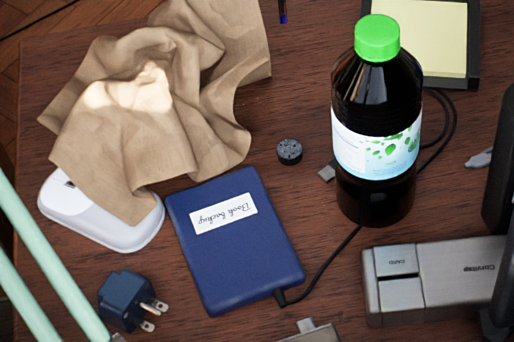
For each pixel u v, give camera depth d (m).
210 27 0.819
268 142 0.772
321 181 0.746
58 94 0.774
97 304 0.677
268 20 0.864
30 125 0.789
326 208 0.729
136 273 0.657
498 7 0.870
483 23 0.857
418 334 0.658
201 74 0.779
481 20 0.860
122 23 0.866
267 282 0.670
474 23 0.828
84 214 0.705
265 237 0.695
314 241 0.710
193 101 0.750
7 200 0.335
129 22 0.867
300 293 0.681
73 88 0.786
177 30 0.760
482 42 0.842
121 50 0.769
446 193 0.736
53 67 0.832
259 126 0.783
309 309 0.673
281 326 0.664
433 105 0.795
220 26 0.818
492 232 0.693
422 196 0.735
